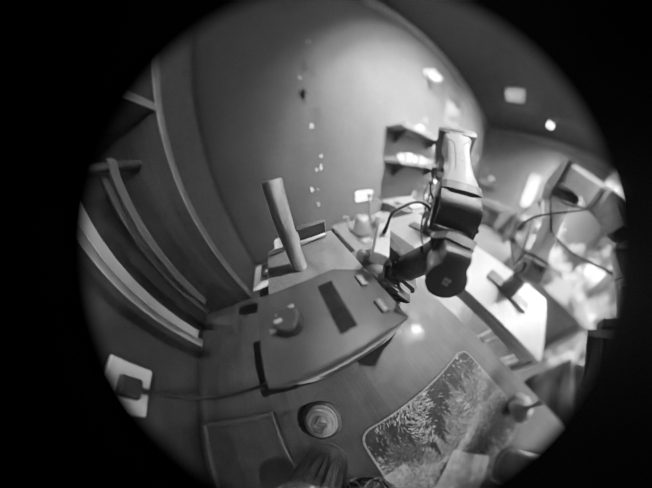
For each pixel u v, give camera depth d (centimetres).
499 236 222.8
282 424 9.5
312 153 67.3
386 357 20.8
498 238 214.9
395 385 16.1
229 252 52.8
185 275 16.8
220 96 20.7
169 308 12.1
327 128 61.5
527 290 23.2
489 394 9.0
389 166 100.7
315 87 41.5
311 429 7.9
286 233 18.6
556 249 57.1
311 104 47.8
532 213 135.6
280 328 10.5
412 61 40.6
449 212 14.8
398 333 24.7
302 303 14.7
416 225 60.4
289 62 25.0
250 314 27.5
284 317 11.5
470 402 9.5
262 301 14.5
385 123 74.6
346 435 9.3
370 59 36.2
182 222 13.0
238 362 17.1
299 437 8.2
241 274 59.5
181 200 11.4
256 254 82.7
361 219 84.0
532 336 12.2
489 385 10.4
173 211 10.9
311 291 16.2
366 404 13.8
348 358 11.3
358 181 95.4
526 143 88.3
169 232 11.6
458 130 16.7
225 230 53.1
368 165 91.1
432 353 19.9
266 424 8.5
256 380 15.2
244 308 28.7
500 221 220.2
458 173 14.9
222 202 52.8
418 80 55.0
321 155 70.7
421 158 95.8
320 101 48.6
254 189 61.0
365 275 21.9
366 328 12.2
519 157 118.3
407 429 9.1
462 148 15.7
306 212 88.3
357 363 20.2
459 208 13.9
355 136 72.6
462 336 21.1
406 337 23.7
